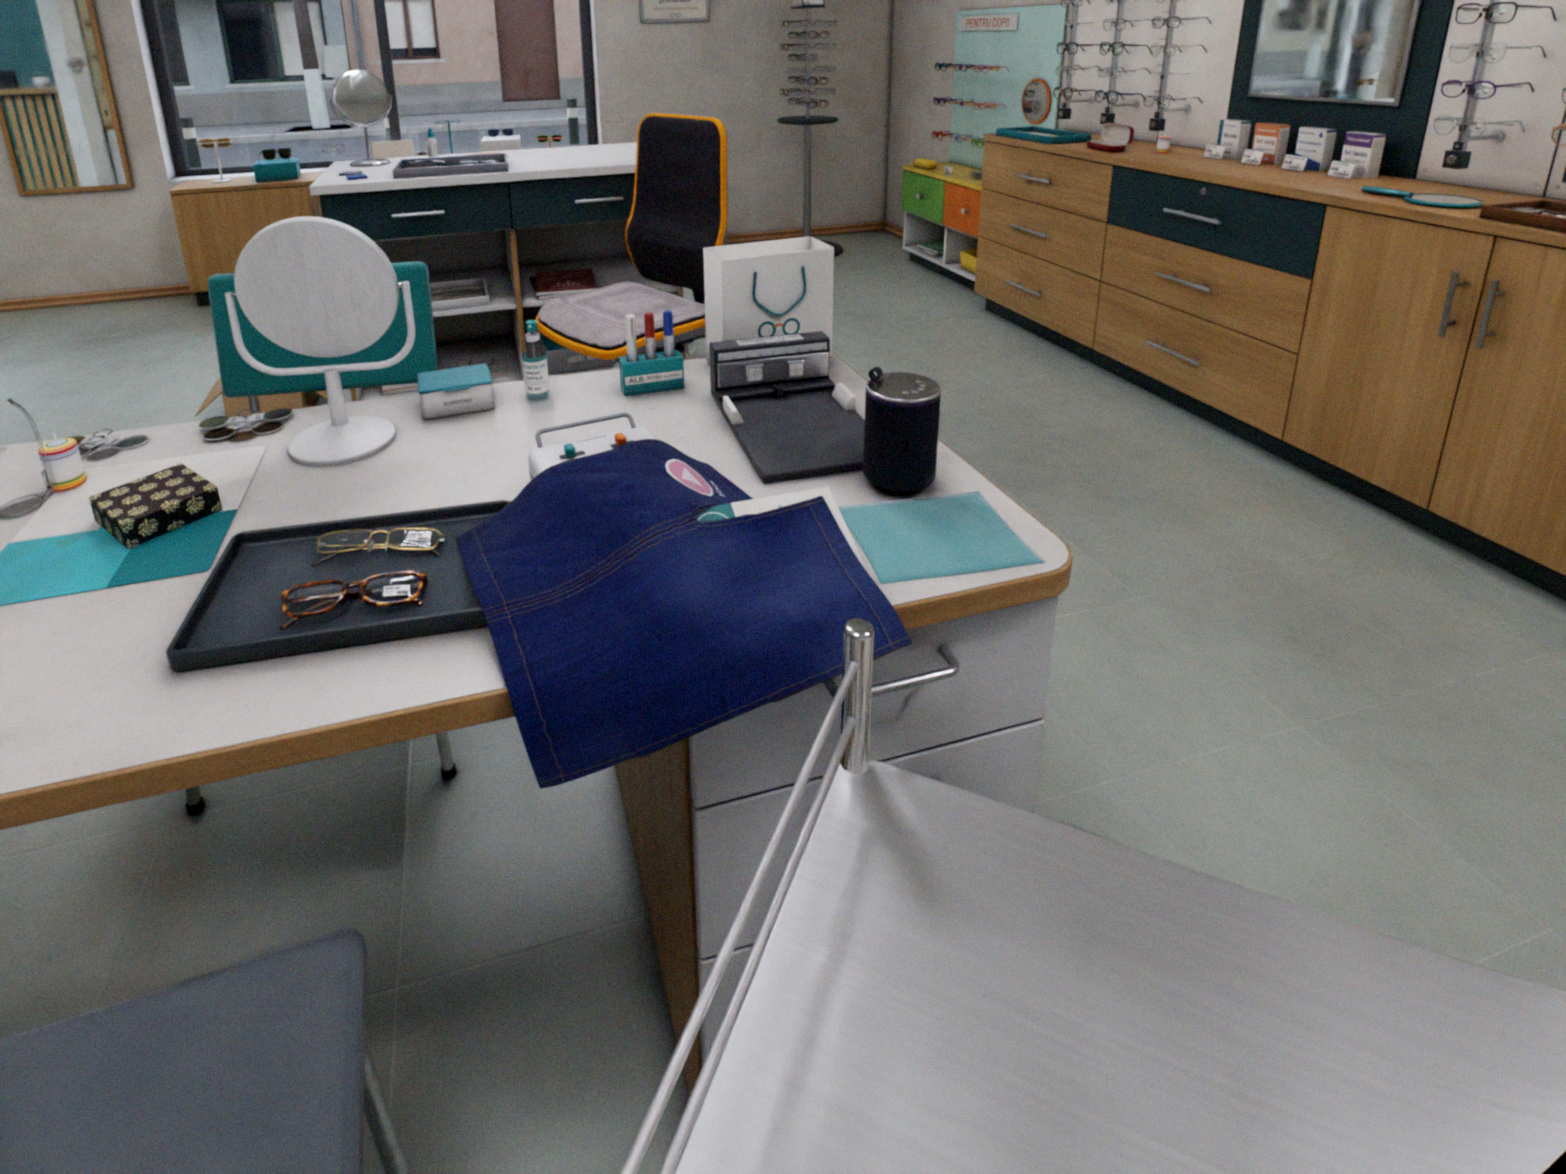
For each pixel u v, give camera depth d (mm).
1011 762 940
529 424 1222
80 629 811
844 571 843
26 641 796
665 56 4966
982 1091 440
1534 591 1938
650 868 1185
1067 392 3064
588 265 3400
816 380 1294
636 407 1268
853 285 4429
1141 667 1742
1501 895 1269
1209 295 2671
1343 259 2244
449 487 1054
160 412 3110
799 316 1363
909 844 575
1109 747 1551
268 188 4273
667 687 744
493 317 3456
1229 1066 448
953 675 829
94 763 657
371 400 1318
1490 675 1695
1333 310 2285
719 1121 431
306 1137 646
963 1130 425
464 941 1247
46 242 4375
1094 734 1581
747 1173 411
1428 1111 424
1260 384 2526
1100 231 3110
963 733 907
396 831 1424
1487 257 1924
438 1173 991
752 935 905
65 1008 1172
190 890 1334
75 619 825
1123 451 2628
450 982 1193
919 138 5106
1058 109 3638
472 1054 1107
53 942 1261
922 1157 415
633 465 961
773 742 839
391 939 1252
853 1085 444
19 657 775
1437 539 2140
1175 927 518
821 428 1157
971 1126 426
